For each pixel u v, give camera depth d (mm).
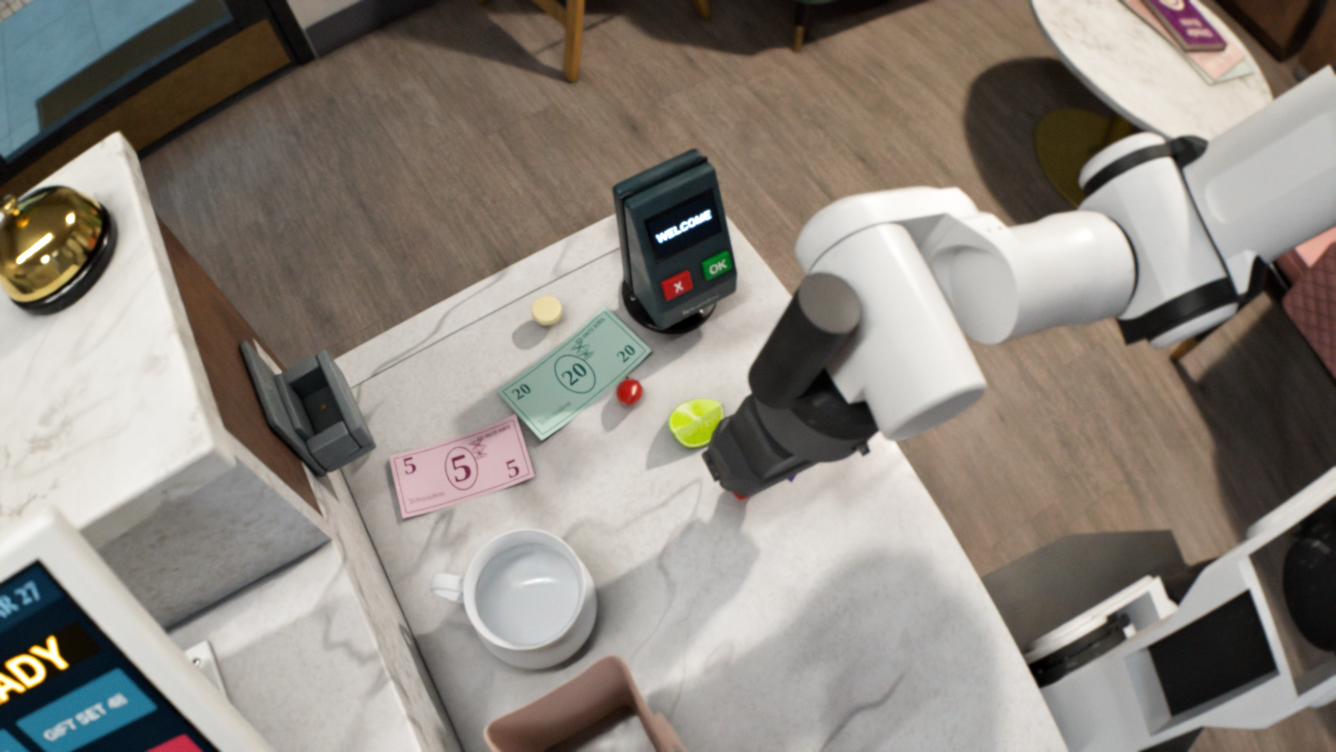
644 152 1729
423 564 735
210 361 516
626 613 673
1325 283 732
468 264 1748
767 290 729
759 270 738
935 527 618
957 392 349
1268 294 1177
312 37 2054
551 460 734
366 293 1794
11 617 346
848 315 363
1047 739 533
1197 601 509
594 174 1743
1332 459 1029
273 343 1818
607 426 730
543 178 1774
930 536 618
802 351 387
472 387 779
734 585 655
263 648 596
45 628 352
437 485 755
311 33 2041
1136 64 1023
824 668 612
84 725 384
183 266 567
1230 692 497
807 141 1629
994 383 1350
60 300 478
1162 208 355
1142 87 1007
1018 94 1519
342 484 761
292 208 1944
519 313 792
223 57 2012
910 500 632
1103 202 394
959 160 1512
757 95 1704
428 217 1820
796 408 461
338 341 1772
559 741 654
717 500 682
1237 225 317
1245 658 484
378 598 660
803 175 1604
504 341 786
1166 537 1013
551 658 629
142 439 434
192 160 2116
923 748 567
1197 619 540
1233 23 1375
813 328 366
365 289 1799
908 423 374
